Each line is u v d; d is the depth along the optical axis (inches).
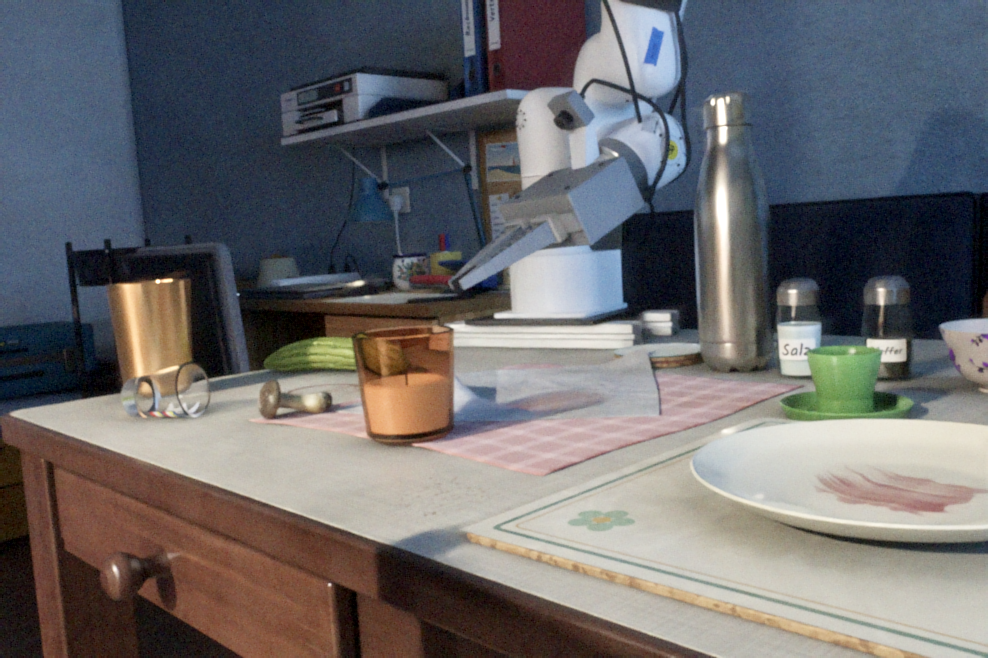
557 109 36.15
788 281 31.33
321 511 19.28
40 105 156.66
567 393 30.87
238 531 20.78
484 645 14.93
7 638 83.99
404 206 112.57
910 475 18.04
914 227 64.36
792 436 20.23
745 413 26.42
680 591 13.66
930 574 13.72
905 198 65.58
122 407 33.74
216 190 147.74
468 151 103.61
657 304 80.49
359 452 24.41
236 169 142.28
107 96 164.35
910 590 13.19
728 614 13.11
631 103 39.02
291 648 20.10
